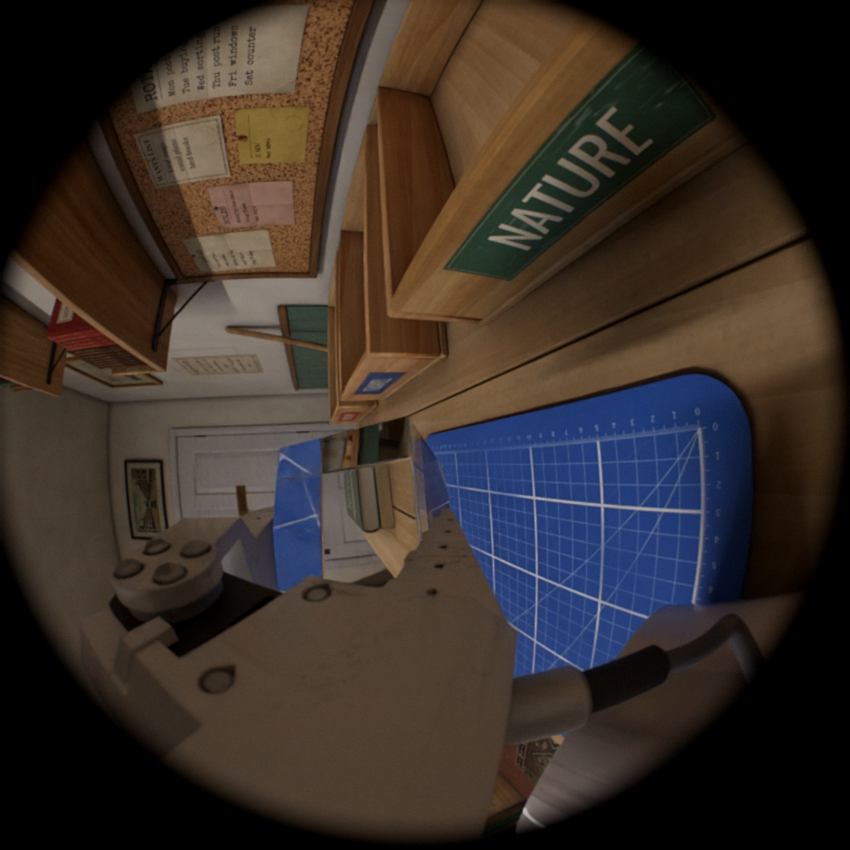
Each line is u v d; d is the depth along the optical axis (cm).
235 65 16.4
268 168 36.5
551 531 15.2
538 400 16.8
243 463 195.4
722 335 6.8
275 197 43.4
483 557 22.0
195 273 59.1
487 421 22.1
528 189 8.5
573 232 10.8
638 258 9.7
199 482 182.1
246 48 14.4
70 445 111.3
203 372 137.0
